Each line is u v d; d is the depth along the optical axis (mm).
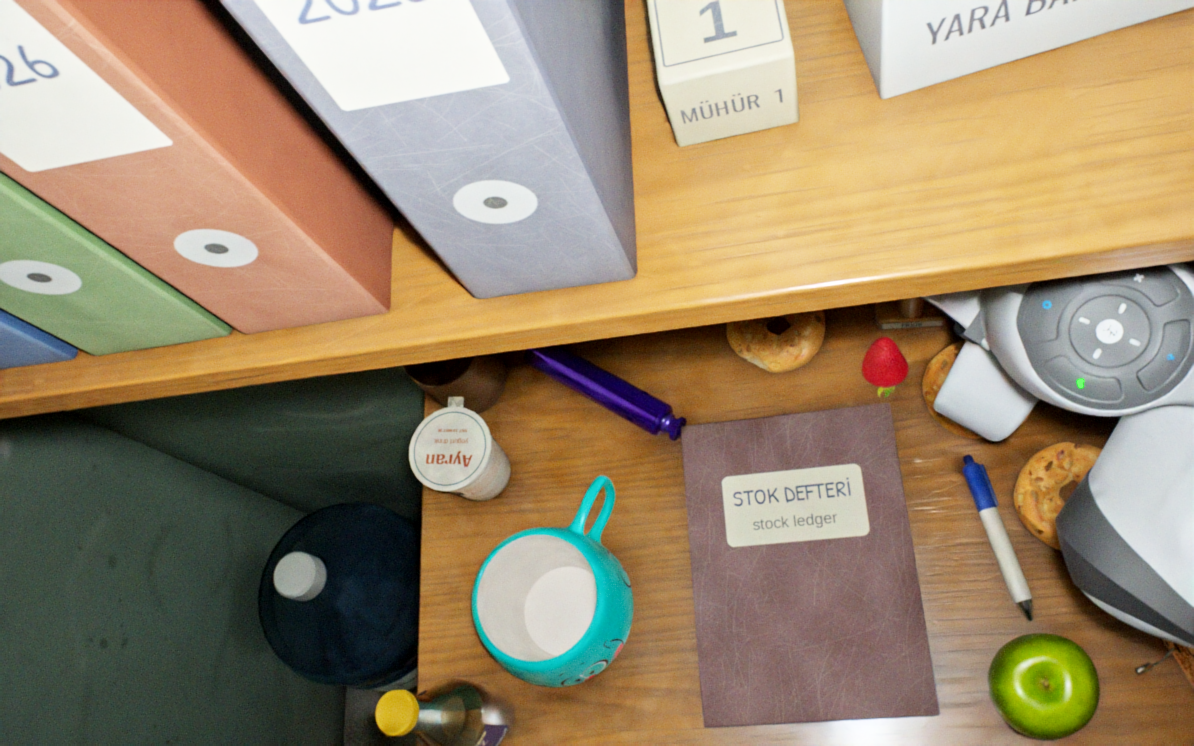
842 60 366
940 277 332
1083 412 439
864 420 838
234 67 284
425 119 260
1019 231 327
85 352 399
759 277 343
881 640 773
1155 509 462
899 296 345
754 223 351
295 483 1540
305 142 321
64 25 222
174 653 1331
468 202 299
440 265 375
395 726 674
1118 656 752
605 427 915
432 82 246
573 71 281
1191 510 452
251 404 1204
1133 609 468
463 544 906
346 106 254
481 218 308
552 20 262
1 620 1064
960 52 339
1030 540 796
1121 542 469
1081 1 327
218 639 1429
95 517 1220
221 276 336
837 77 364
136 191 286
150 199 290
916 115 351
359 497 1636
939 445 839
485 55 237
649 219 361
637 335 941
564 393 937
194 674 1366
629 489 888
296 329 380
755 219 351
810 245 343
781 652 787
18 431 1119
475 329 361
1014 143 339
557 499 901
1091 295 427
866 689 763
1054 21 333
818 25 374
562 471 909
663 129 374
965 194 336
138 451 1313
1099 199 325
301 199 313
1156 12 339
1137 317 420
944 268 329
